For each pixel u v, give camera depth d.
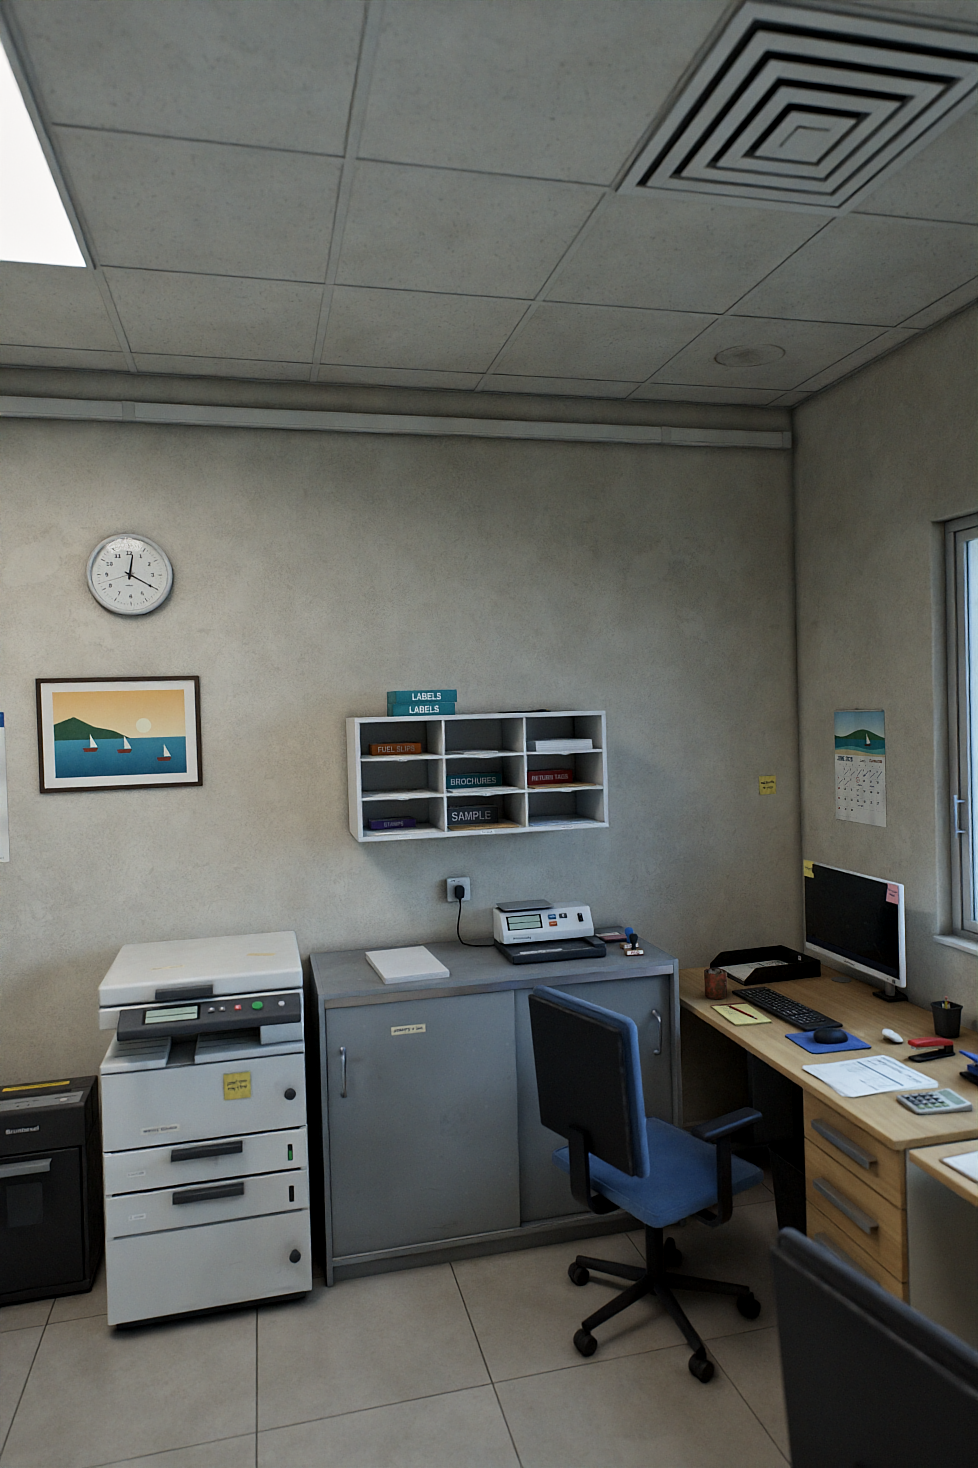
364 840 3.178
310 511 3.430
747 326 3.025
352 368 3.280
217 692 3.361
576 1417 2.391
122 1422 2.424
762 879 3.882
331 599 3.452
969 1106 2.396
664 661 3.767
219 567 3.358
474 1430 2.358
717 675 3.823
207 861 3.361
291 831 3.429
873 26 1.685
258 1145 2.815
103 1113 2.713
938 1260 2.295
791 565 3.895
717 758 3.827
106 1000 2.717
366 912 3.497
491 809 3.472
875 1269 2.371
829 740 3.705
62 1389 2.550
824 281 2.719
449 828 3.321
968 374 2.937
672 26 1.683
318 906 3.455
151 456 3.299
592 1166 2.739
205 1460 2.292
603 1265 2.876
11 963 3.213
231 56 1.726
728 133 1.964
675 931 3.793
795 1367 1.570
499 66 1.772
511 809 3.502
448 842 3.567
